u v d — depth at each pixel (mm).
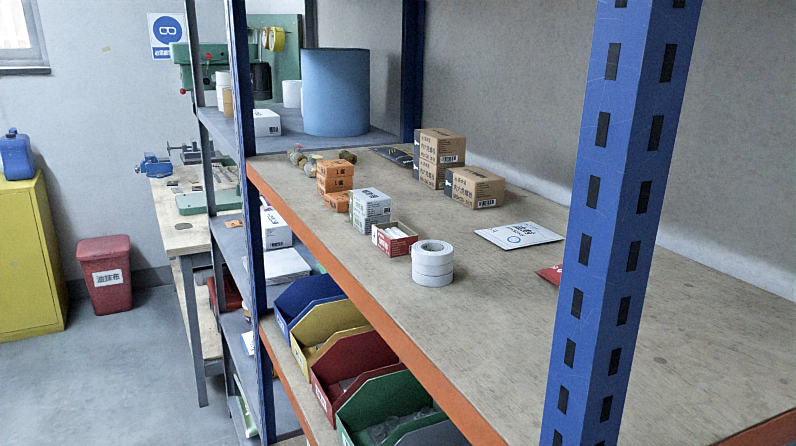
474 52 1291
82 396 2805
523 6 1116
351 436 1116
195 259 2494
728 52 755
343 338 1247
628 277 343
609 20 306
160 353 3171
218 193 3001
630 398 524
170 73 3558
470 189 1038
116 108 3489
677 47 299
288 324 1521
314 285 1556
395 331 651
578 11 987
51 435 2544
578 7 985
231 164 2878
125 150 3587
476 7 1260
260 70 2777
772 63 707
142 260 3856
